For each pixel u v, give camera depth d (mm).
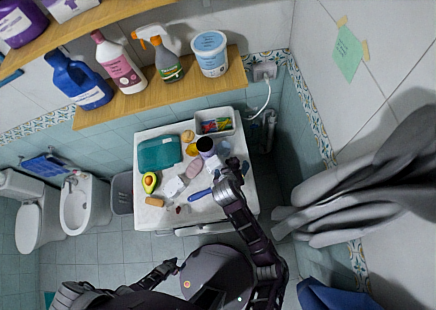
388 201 272
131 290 699
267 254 578
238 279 1281
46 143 1105
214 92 681
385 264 391
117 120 1062
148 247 1680
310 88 687
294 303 1376
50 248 1772
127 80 650
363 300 366
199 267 1340
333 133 588
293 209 752
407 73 262
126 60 590
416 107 261
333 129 583
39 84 699
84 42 601
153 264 1621
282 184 1611
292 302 1381
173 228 980
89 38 593
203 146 880
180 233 1104
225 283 1281
